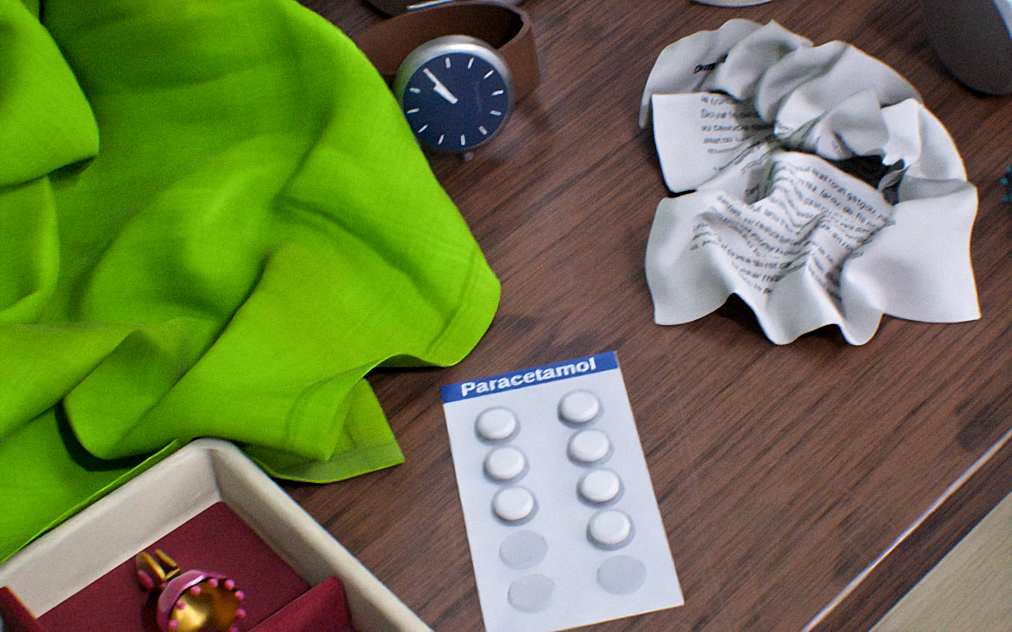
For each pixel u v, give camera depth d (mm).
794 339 674
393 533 645
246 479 633
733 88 743
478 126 748
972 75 742
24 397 638
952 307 674
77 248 747
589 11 808
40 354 646
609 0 811
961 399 653
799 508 632
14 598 616
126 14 729
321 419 634
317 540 612
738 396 666
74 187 762
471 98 743
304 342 683
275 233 718
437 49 734
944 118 742
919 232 669
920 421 649
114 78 750
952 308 674
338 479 657
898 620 676
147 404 683
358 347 693
